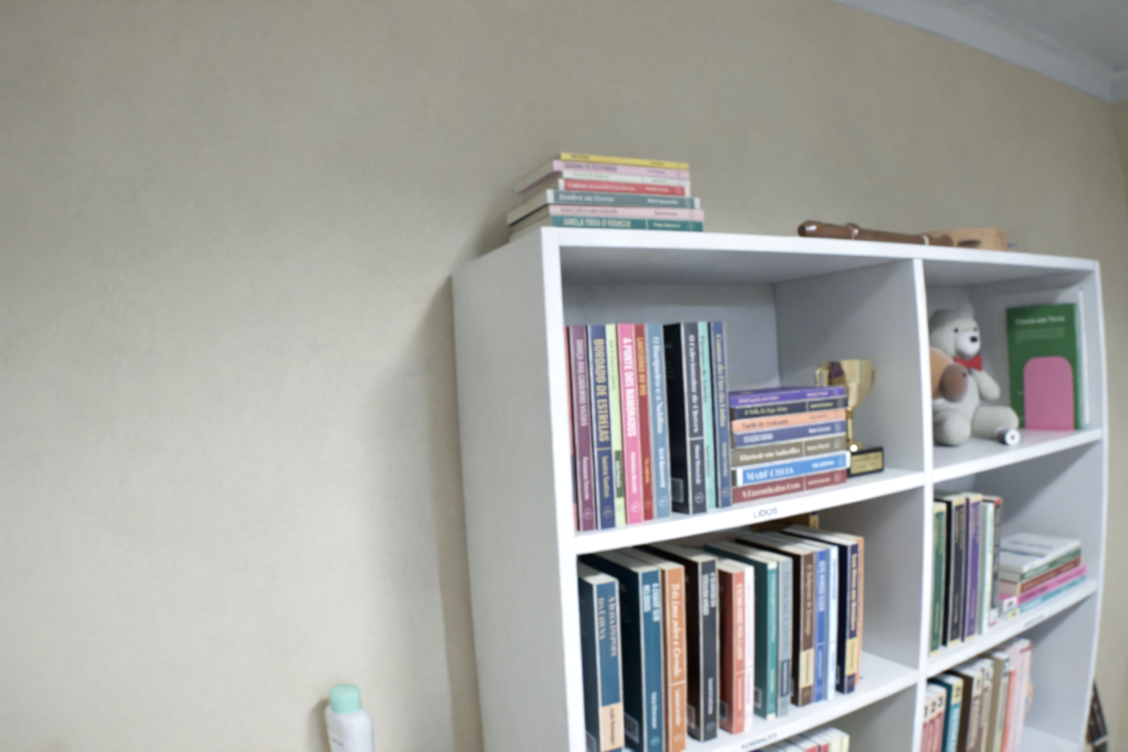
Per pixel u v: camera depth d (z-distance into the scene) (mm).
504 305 860
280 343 964
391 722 994
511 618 888
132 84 891
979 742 1063
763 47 1302
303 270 979
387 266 1025
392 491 1014
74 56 857
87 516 852
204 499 915
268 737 925
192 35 923
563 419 757
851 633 927
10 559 805
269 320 960
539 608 803
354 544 990
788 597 893
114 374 876
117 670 852
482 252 1079
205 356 925
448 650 1033
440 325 1051
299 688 947
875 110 1411
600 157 922
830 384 1011
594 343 794
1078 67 1745
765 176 1285
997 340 1393
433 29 1061
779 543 980
